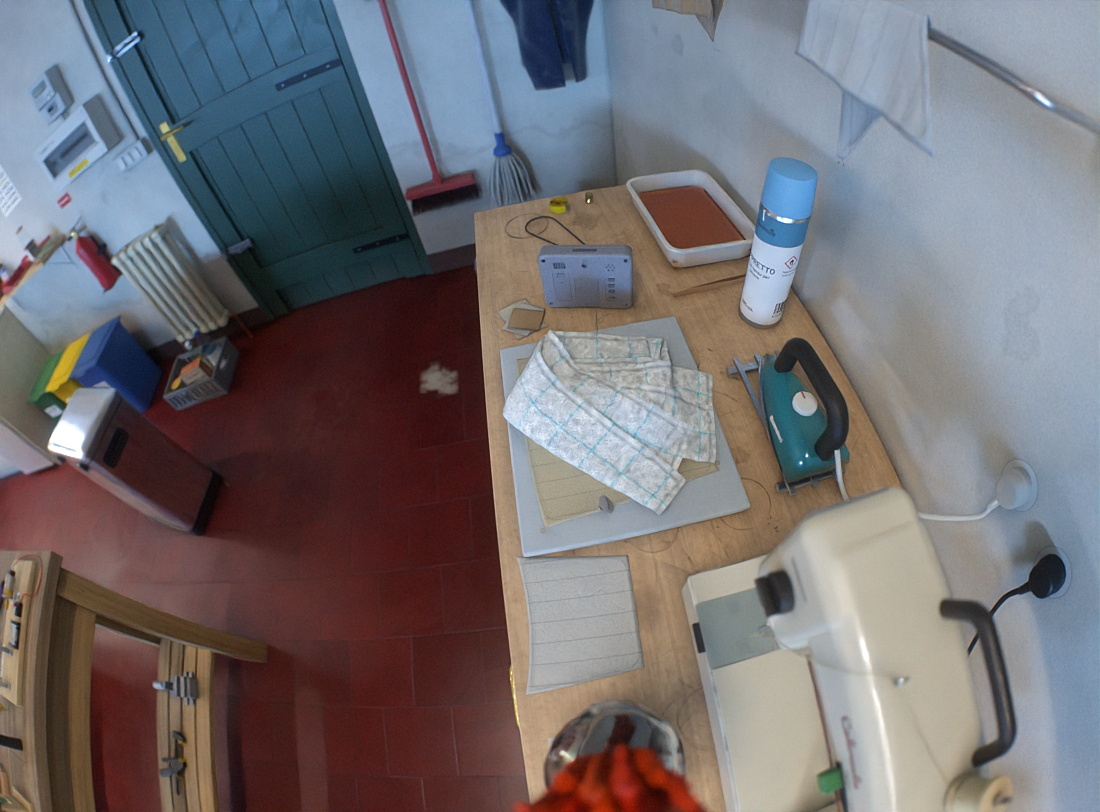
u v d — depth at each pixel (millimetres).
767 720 304
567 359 540
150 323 1871
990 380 292
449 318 1829
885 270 424
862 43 188
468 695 1048
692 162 926
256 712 1041
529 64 1255
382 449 1521
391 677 1092
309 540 1361
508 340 669
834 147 444
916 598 187
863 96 211
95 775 821
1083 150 123
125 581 1334
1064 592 191
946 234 311
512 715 1006
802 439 449
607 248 600
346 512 1403
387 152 1510
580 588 460
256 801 868
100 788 791
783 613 251
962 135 244
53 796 275
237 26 978
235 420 1717
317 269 1880
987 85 190
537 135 1549
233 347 1921
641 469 491
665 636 418
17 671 364
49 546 1481
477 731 990
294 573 1300
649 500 477
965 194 269
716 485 485
